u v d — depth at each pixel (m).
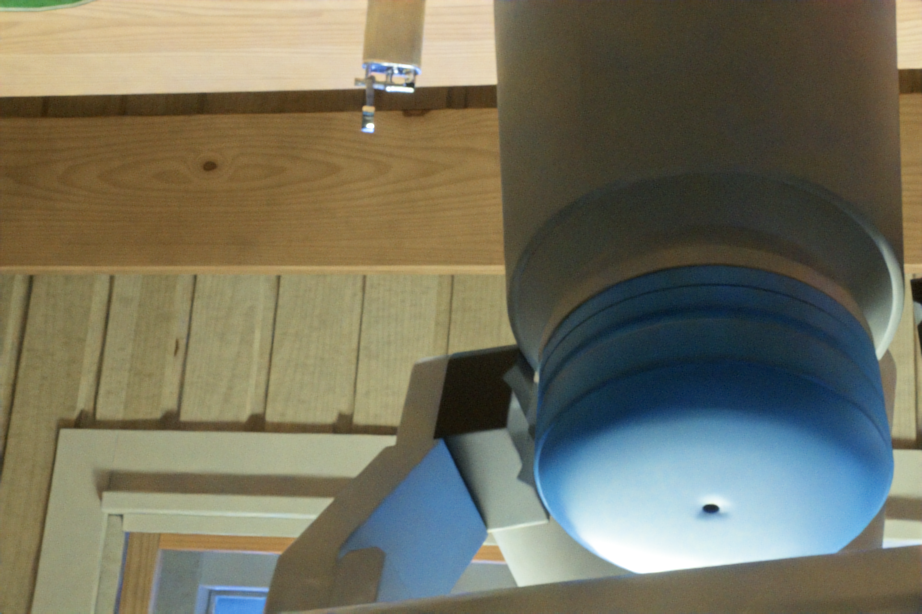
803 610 0.127
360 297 1.359
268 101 1.430
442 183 1.342
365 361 1.332
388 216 1.344
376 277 1.353
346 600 0.157
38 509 1.361
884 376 0.605
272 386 1.345
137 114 1.458
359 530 0.165
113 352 1.390
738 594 0.131
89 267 1.397
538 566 0.586
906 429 1.213
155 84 0.962
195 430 1.349
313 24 0.861
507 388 0.176
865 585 0.128
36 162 1.441
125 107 1.471
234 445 1.329
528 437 0.183
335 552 0.163
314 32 0.871
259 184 1.382
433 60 0.897
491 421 0.173
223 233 1.376
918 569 0.127
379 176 1.357
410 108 1.395
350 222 1.351
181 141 1.413
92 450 1.358
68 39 0.906
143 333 1.389
